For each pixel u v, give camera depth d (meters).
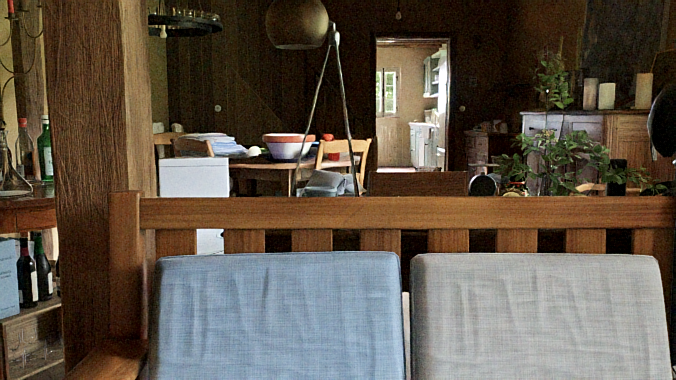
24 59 3.249
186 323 1.032
